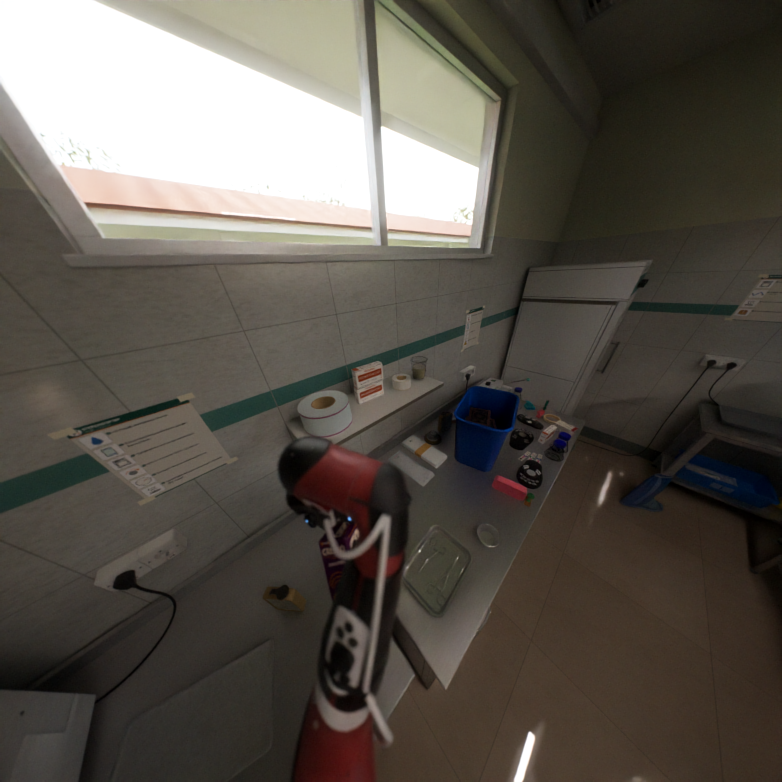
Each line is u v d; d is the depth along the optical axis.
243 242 0.568
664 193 1.436
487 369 1.924
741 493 1.485
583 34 1.036
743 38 1.099
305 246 0.666
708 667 1.016
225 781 0.464
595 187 1.636
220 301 0.545
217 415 0.636
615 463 2.054
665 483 1.496
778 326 1.334
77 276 0.398
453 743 0.890
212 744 0.508
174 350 0.522
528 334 1.829
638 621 1.157
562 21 0.958
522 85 0.943
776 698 0.936
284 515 0.941
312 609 0.708
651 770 0.820
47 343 0.403
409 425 1.390
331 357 0.819
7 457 0.421
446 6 0.639
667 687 0.976
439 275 1.047
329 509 0.303
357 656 0.247
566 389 1.786
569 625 1.159
